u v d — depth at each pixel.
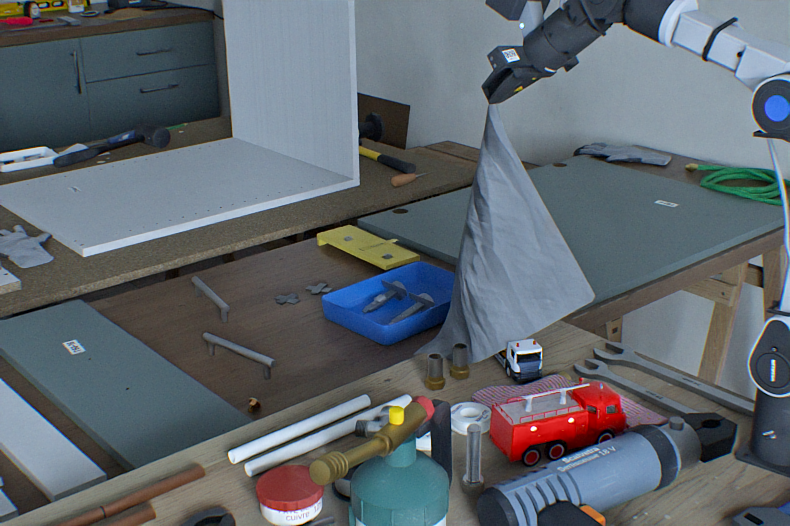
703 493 1.126
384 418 1.246
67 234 2.197
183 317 1.784
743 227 2.096
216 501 1.131
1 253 2.112
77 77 4.040
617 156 2.593
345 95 2.470
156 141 2.870
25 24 4.092
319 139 2.599
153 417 1.432
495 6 1.285
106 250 2.149
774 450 1.162
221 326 1.747
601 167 2.511
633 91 2.819
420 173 2.626
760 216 2.156
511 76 1.282
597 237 2.059
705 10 2.587
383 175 2.616
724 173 2.456
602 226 2.118
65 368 1.575
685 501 1.113
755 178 2.448
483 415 1.259
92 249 2.128
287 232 2.261
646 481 1.090
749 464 1.177
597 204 2.250
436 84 3.433
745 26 2.512
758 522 1.050
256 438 1.252
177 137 3.011
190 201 2.391
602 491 1.059
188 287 1.908
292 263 2.010
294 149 2.698
